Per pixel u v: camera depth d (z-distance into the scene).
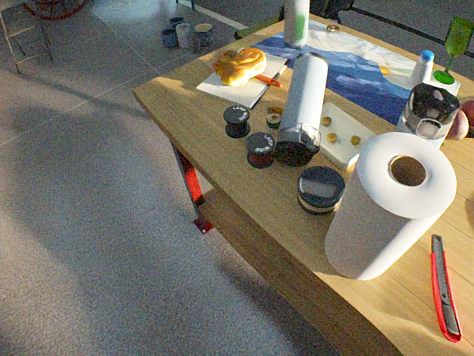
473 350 0.286
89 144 1.750
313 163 0.576
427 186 0.264
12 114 2.011
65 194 1.413
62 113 2.017
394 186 0.270
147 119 1.946
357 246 0.314
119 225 1.279
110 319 0.904
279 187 0.534
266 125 0.657
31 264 1.064
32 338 0.855
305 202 0.472
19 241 1.150
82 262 1.094
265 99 0.756
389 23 3.076
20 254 1.098
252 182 0.547
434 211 0.238
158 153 1.690
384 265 0.324
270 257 0.958
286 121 0.561
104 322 0.894
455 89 0.737
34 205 1.332
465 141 0.575
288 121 0.557
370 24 3.044
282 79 0.825
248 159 0.590
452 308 0.310
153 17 3.468
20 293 0.967
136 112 2.011
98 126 1.894
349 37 1.019
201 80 0.839
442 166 0.282
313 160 0.583
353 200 0.301
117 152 1.696
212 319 0.920
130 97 2.159
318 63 0.625
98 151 1.700
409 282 0.352
